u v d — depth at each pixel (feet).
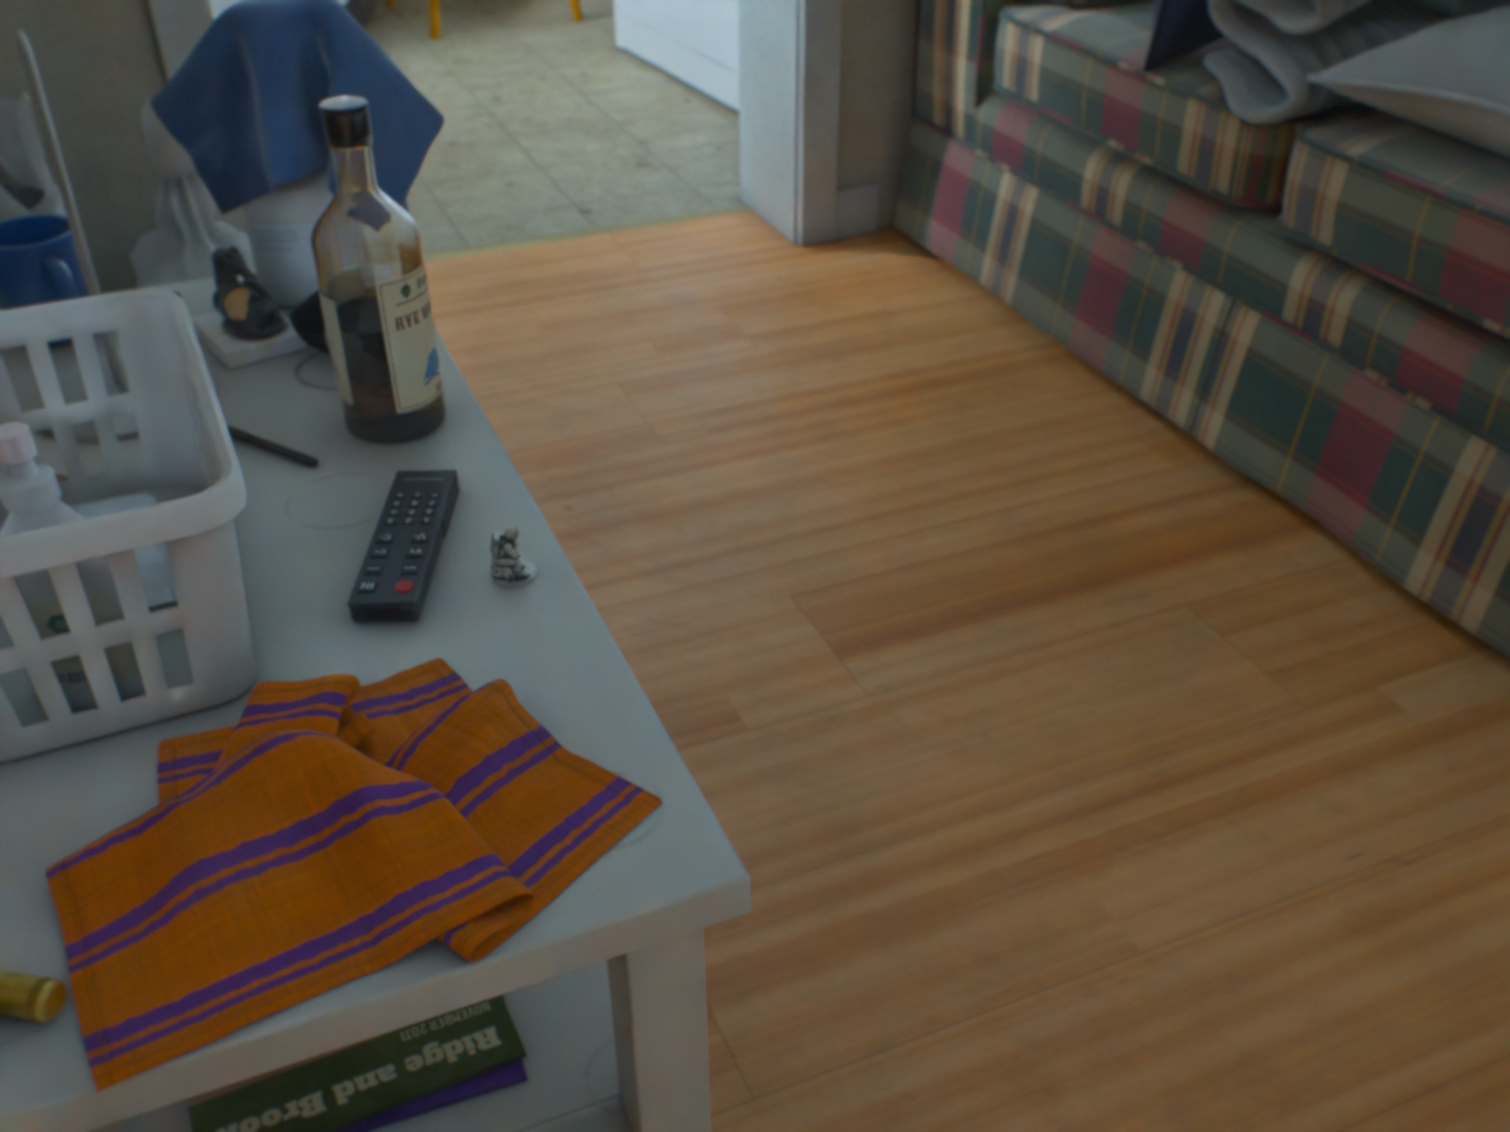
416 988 2.220
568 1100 2.906
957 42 7.127
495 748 2.561
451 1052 2.965
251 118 4.070
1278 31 5.441
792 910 3.887
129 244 6.341
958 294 7.382
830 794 4.267
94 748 2.681
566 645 2.940
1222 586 5.164
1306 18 5.088
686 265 7.730
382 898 2.317
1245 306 5.631
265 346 4.056
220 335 4.095
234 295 4.059
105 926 2.290
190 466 3.426
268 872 2.314
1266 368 5.536
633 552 5.372
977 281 7.323
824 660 4.813
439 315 7.197
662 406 6.359
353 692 2.693
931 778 4.323
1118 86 6.073
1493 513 4.684
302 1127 2.818
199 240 5.825
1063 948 3.772
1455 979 3.679
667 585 5.189
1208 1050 3.502
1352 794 4.255
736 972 3.711
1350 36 5.283
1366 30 5.323
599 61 11.255
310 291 4.321
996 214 7.102
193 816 2.374
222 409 3.823
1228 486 5.752
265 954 2.255
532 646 2.938
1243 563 5.288
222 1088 2.892
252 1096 2.876
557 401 6.405
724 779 4.325
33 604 2.600
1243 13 5.501
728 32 9.832
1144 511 5.596
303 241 4.233
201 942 2.252
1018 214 6.930
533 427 6.201
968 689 4.679
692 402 6.389
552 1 13.003
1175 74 5.832
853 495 5.710
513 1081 2.930
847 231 8.057
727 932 3.824
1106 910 3.881
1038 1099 3.390
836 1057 3.491
